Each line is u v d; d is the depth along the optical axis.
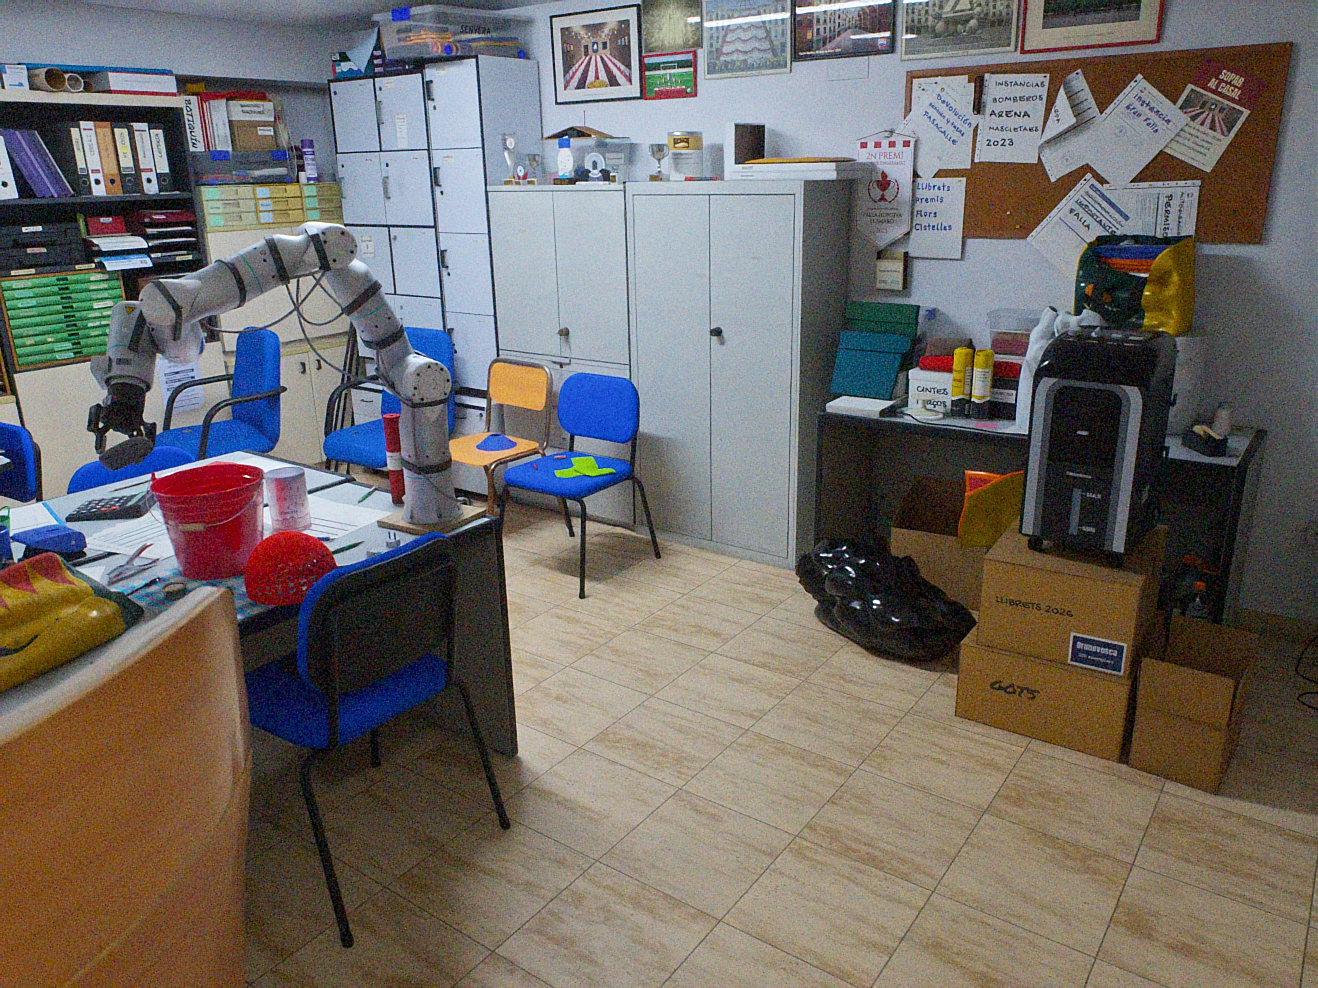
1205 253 3.344
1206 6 3.165
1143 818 2.559
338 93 5.051
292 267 2.246
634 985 2.072
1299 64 3.065
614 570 4.208
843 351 3.861
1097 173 3.460
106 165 4.492
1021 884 2.336
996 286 3.777
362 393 5.414
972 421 3.535
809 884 2.351
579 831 2.557
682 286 4.113
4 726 0.802
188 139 4.823
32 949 0.839
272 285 2.241
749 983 2.071
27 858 0.822
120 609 2.019
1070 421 2.724
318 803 2.695
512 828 2.575
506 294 4.712
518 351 4.788
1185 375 3.241
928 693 3.182
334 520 2.668
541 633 3.652
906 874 2.377
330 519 2.676
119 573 2.304
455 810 2.652
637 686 3.265
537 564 4.291
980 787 2.700
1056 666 2.823
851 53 3.854
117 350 2.158
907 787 2.707
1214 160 3.246
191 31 4.764
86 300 4.513
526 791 2.727
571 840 2.524
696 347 4.152
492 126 4.583
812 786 2.721
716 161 4.342
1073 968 2.091
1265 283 3.266
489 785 2.550
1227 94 3.179
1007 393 3.525
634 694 3.216
